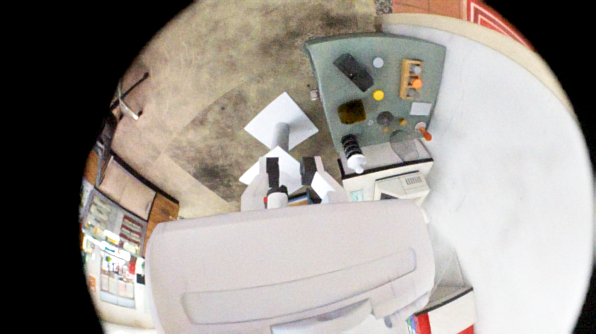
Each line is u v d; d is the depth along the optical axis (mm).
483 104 230
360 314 60
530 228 186
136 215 625
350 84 368
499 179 283
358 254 82
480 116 266
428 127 572
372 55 276
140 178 679
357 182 681
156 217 923
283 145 894
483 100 221
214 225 60
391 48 249
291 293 65
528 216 191
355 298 72
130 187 528
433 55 245
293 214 78
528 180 172
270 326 54
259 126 978
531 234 183
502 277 300
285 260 68
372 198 846
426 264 97
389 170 637
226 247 59
